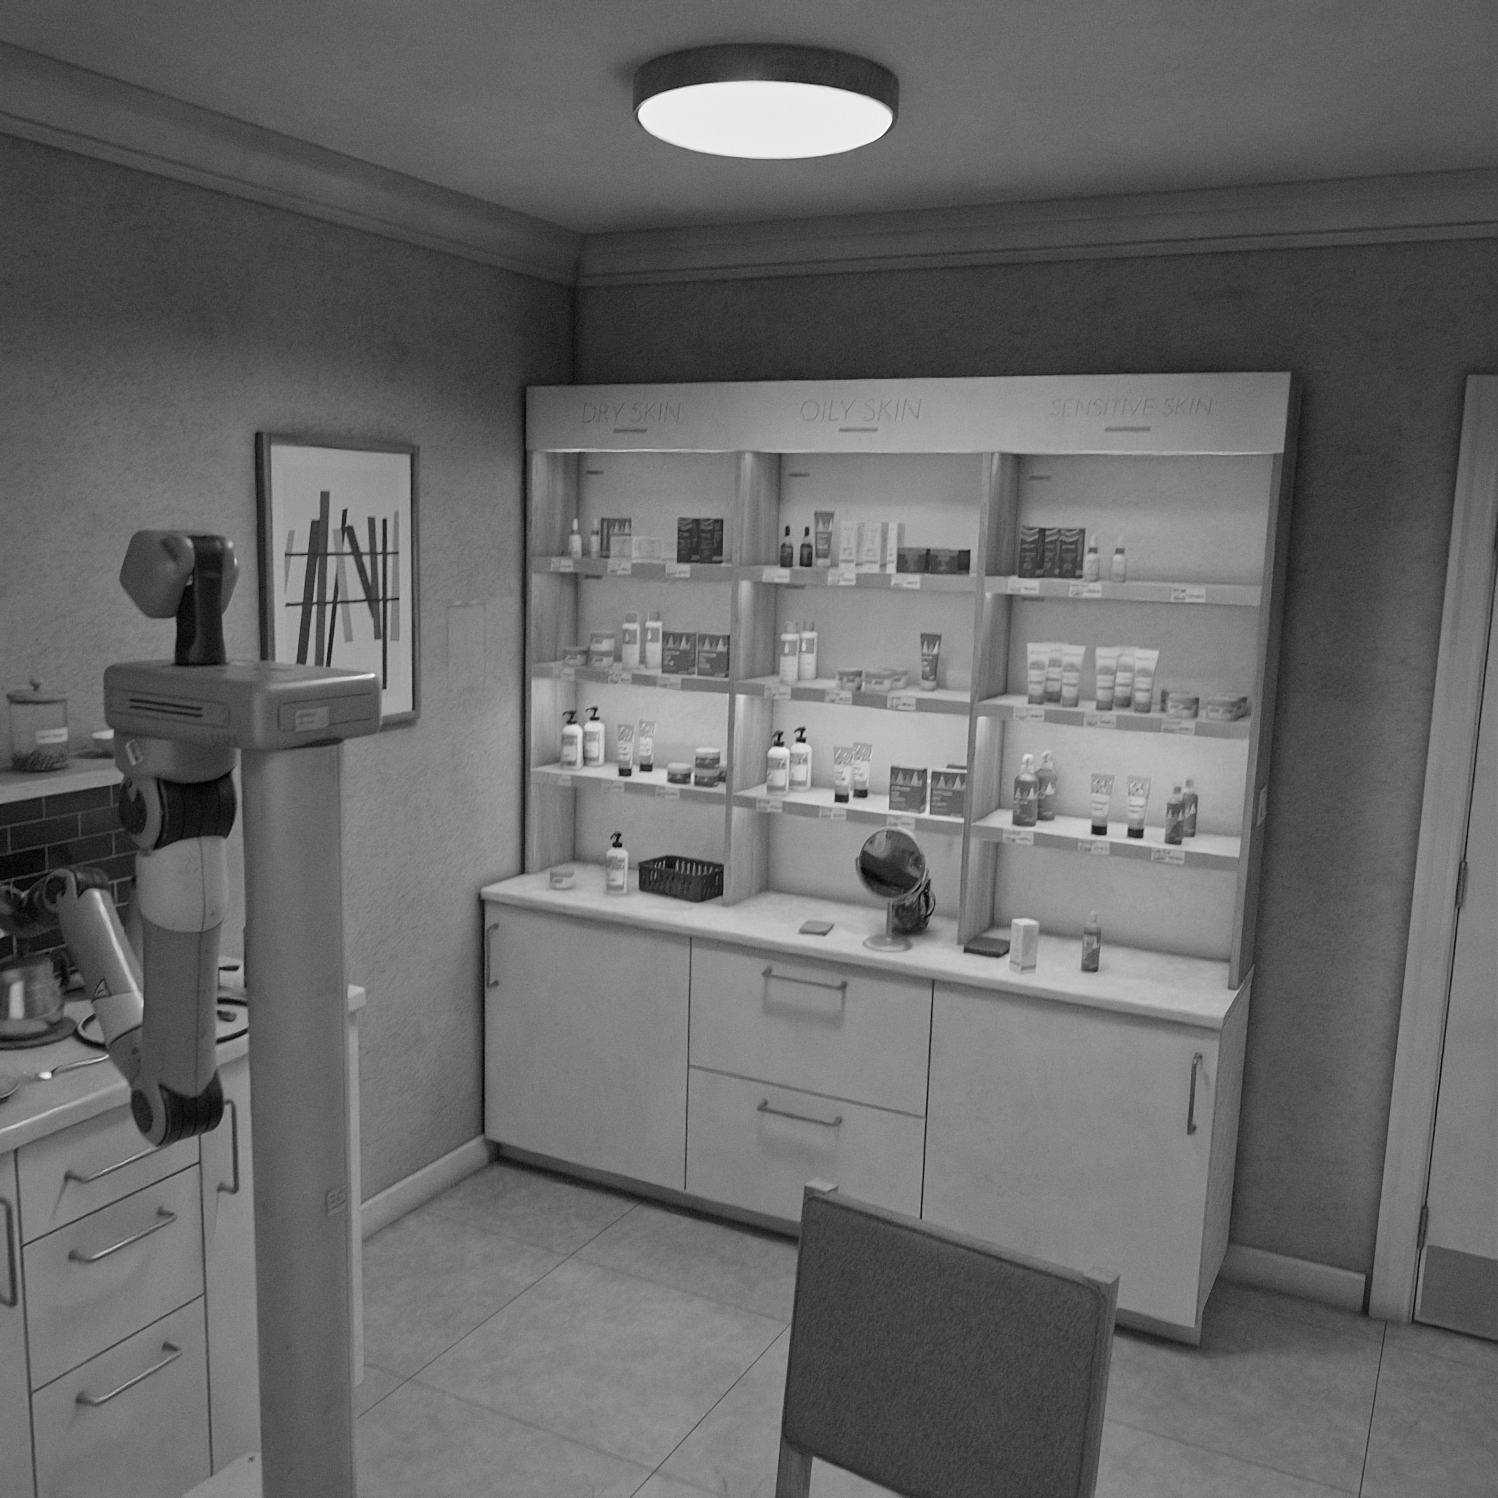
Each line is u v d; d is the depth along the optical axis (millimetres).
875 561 3520
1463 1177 3280
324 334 3224
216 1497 2214
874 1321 1868
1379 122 2631
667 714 4063
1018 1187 3320
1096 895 3565
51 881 2083
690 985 3669
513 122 2802
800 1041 3534
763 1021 3575
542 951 3862
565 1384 3047
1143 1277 3210
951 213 3452
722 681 3715
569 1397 3002
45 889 2085
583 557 4074
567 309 4028
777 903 3845
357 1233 2834
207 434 2963
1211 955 3454
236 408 3023
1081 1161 3242
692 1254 3602
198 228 2891
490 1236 3663
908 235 3553
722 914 3723
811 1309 1927
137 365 2796
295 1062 1756
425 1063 3799
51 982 2461
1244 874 3179
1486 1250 3278
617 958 3752
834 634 3797
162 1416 2435
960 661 3648
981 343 3546
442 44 2344
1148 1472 2812
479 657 3833
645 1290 3428
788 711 3888
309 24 2263
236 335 3004
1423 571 3162
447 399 3615
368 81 2558
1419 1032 3273
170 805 1801
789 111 2385
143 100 2651
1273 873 3390
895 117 2485
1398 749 3232
